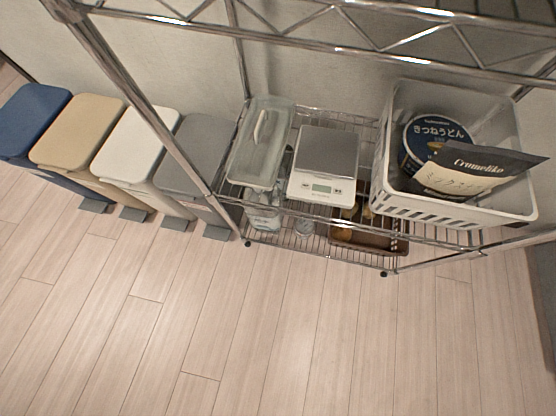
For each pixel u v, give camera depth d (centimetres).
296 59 50.3
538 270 85.8
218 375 75.4
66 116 66.0
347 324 82.0
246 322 81.6
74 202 97.6
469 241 43.8
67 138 63.1
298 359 77.6
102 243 91.2
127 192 70.9
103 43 19.0
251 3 42.3
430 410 73.1
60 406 71.5
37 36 59.7
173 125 65.7
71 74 70.2
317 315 82.9
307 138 48.5
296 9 41.6
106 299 83.5
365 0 12.5
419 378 76.3
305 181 45.3
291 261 90.1
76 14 16.5
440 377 76.5
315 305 84.2
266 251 91.4
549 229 31.6
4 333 78.7
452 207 34.7
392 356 78.5
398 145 51.7
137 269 87.7
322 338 80.2
